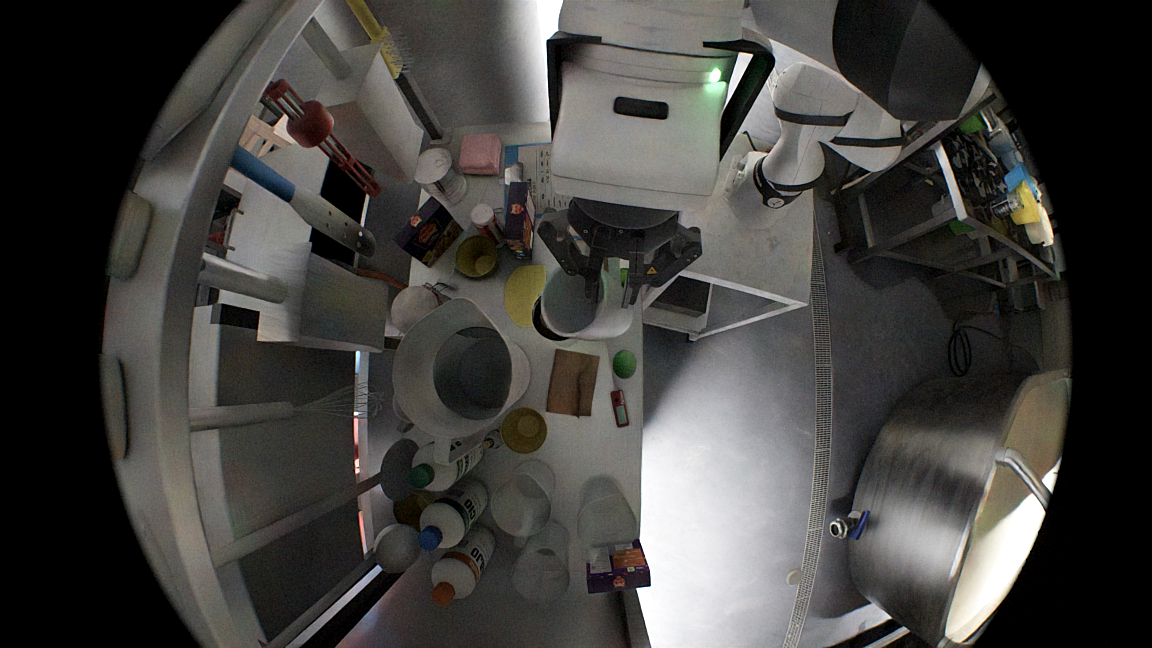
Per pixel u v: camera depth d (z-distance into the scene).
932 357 1.610
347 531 0.522
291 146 0.660
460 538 0.511
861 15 0.058
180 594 0.068
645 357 1.604
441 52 0.626
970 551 0.760
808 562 1.514
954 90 0.052
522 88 0.953
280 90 0.213
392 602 0.561
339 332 0.379
